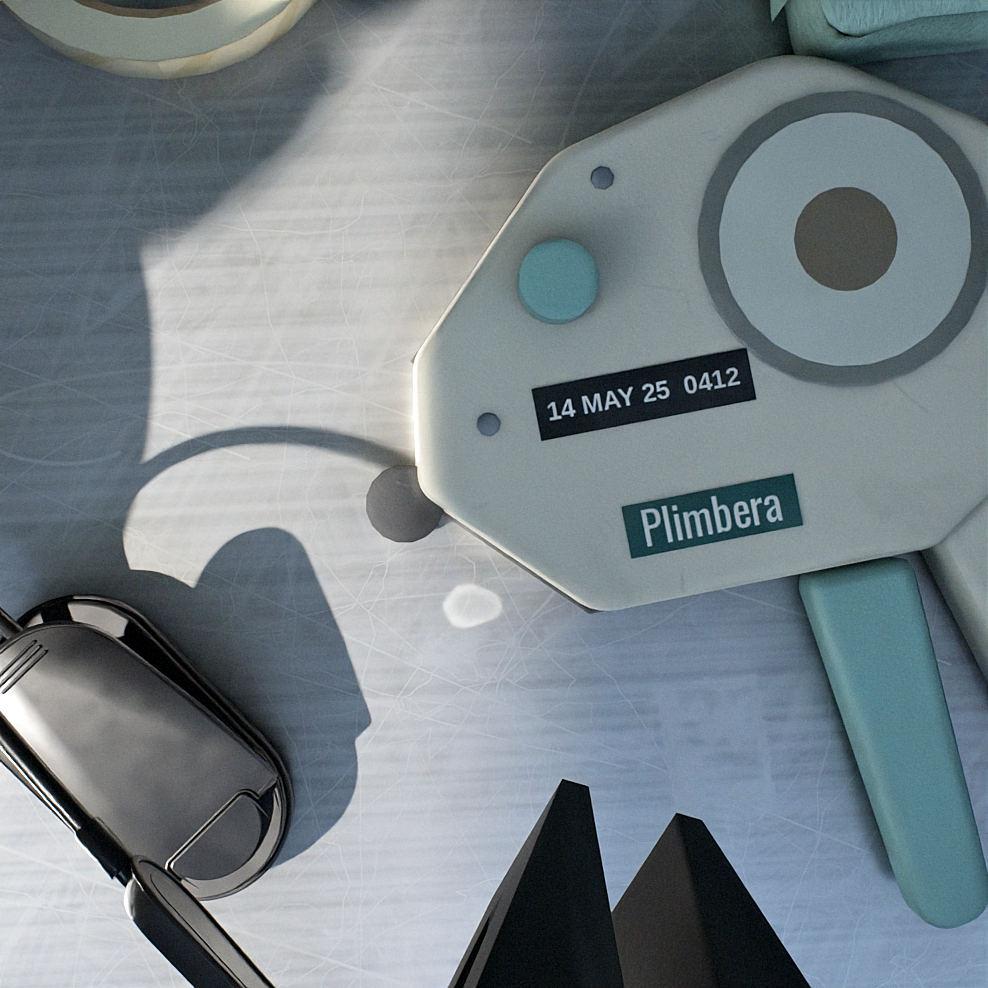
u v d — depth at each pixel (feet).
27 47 1.526
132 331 1.526
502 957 0.278
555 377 1.421
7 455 1.521
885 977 1.543
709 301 1.427
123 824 1.430
